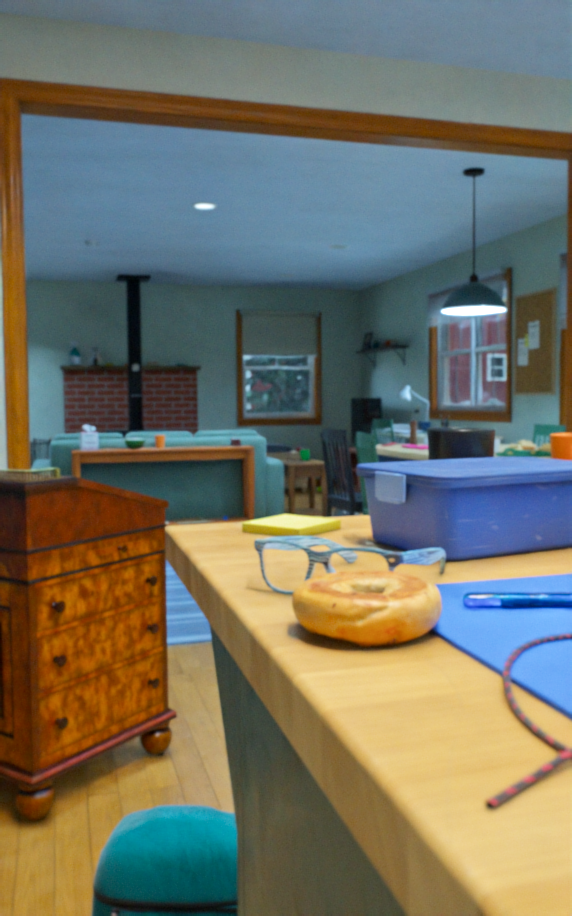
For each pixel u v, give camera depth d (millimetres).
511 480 701
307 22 2932
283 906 522
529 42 3113
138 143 4284
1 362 2888
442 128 3302
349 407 10091
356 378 10099
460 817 271
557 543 743
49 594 2068
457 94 3333
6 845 1961
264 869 571
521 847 253
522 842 256
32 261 7818
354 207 5750
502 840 257
